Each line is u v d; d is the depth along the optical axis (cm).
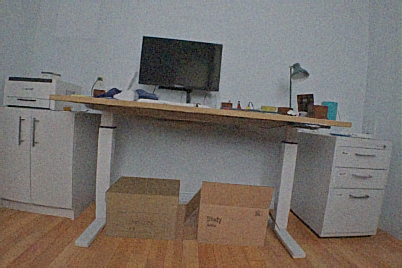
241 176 177.2
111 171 129.5
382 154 129.6
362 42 177.8
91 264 91.1
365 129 178.1
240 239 120.0
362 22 176.7
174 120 161.3
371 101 173.2
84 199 141.8
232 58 170.8
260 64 172.7
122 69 165.4
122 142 168.8
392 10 149.9
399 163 141.1
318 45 175.1
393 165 146.1
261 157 177.4
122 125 168.0
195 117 126.3
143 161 170.8
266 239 129.5
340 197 129.1
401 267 98.7
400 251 115.4
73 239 107.8
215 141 173.9
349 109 180.5
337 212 129.6
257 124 129.1
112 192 114.6
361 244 126.2
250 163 177.1
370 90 174.9
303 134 166.1
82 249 100.8
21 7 136.5
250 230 119.9
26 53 151.6
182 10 165.8
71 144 122.9
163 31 165.8
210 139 173.5
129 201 115.9
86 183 143.8
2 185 121.0
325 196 130.8
